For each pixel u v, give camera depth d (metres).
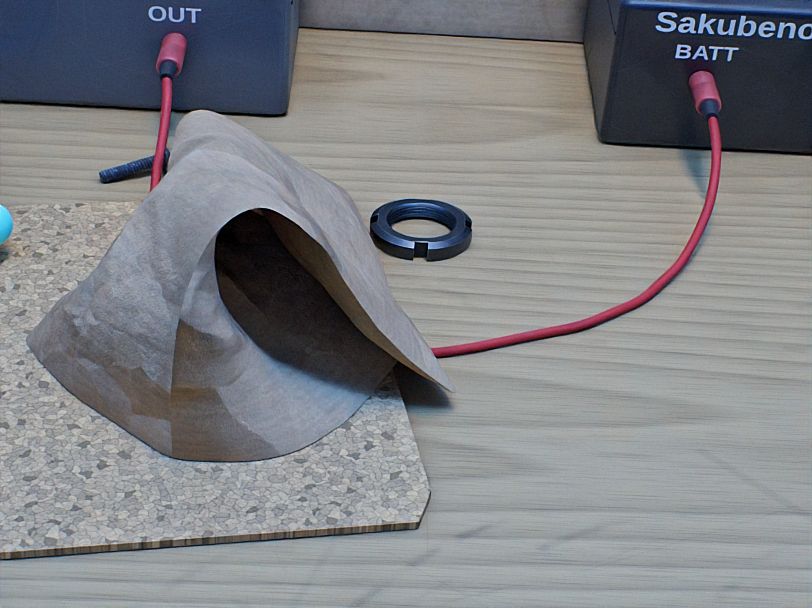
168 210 0.608
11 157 0.789
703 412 0.663
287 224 0.639
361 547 0.591
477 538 0.598
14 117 0.819
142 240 0.609
